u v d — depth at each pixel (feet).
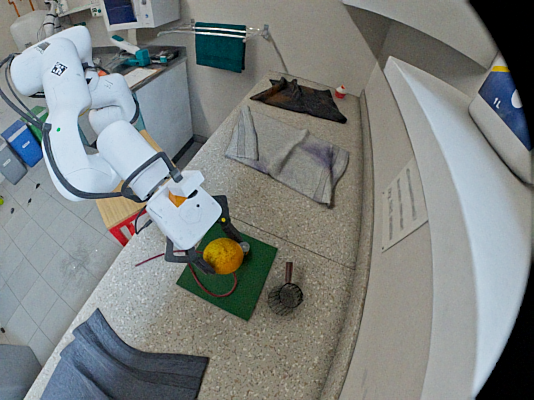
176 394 1.175
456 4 0.403
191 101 5.903
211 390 1.202
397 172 1.510
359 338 1.151
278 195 2.143
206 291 1.605
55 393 1.098
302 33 3.170
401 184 1.372
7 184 6.606
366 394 0.771
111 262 4.819
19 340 3.563
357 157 2.459
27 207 5.883
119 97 1.798
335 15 2.611
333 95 3.455
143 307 1.564
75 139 0.868
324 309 1.482
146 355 1.332
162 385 1.211
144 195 1.074
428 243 0.877
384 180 1.739
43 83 0.940
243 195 2.158
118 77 1.722
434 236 0.242
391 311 0.971
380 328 0.993
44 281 4.484
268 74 3.919
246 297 1.579
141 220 4.515
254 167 2.346
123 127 1.032
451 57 0.823
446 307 0.167
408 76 0.485
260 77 4.362
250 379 1.234
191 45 4.453
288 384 1.188
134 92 3.824
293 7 2.860
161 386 1.206
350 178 2.252
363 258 1.566
